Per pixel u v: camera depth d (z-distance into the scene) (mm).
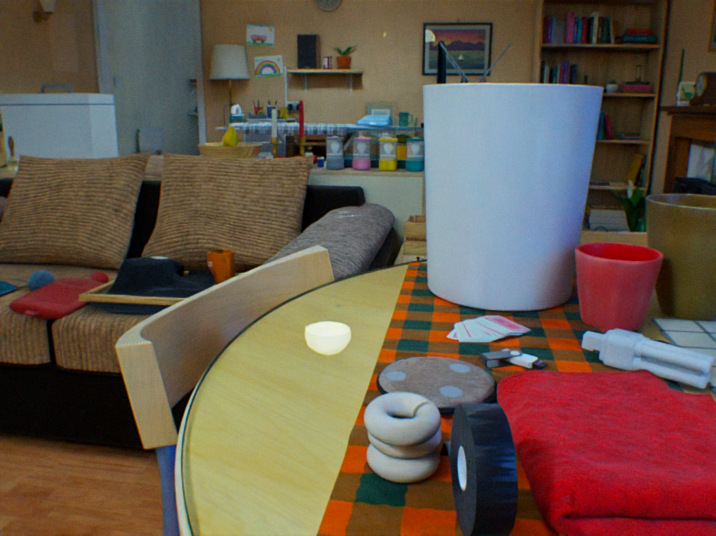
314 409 586
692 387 634
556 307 865
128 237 2244
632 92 4633
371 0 5034
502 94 756
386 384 594
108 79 5662
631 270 733
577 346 724
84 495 1648
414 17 5013
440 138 827
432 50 5042
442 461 487
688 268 778
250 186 2180
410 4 4994
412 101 5180
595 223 4860
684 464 423
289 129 3760
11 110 2783
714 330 772
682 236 769
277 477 477
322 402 600
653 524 389
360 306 888
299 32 5190
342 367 681
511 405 537
